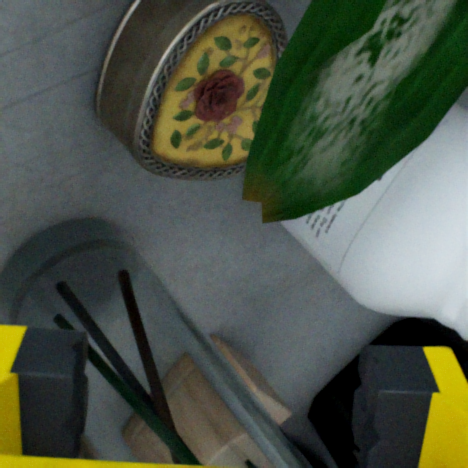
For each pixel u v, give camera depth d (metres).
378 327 0.551
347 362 0.556
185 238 0.411
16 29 0.303
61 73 0.324
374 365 0.145
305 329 0.508
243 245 0.436
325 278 0.489
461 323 0.329
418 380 0.139
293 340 0.509
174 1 0.309
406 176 0.340
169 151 0.330
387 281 0.344
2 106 0.318
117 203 0.376
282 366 0.519
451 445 0.133
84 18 0.315
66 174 0.353
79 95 0.334
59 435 0.137
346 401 0.577
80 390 0.148
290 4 0.362
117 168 0.365
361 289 0.352
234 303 0.459
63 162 0.348
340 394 0.567
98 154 0.355
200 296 0.442
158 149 0.327
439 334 0.564
